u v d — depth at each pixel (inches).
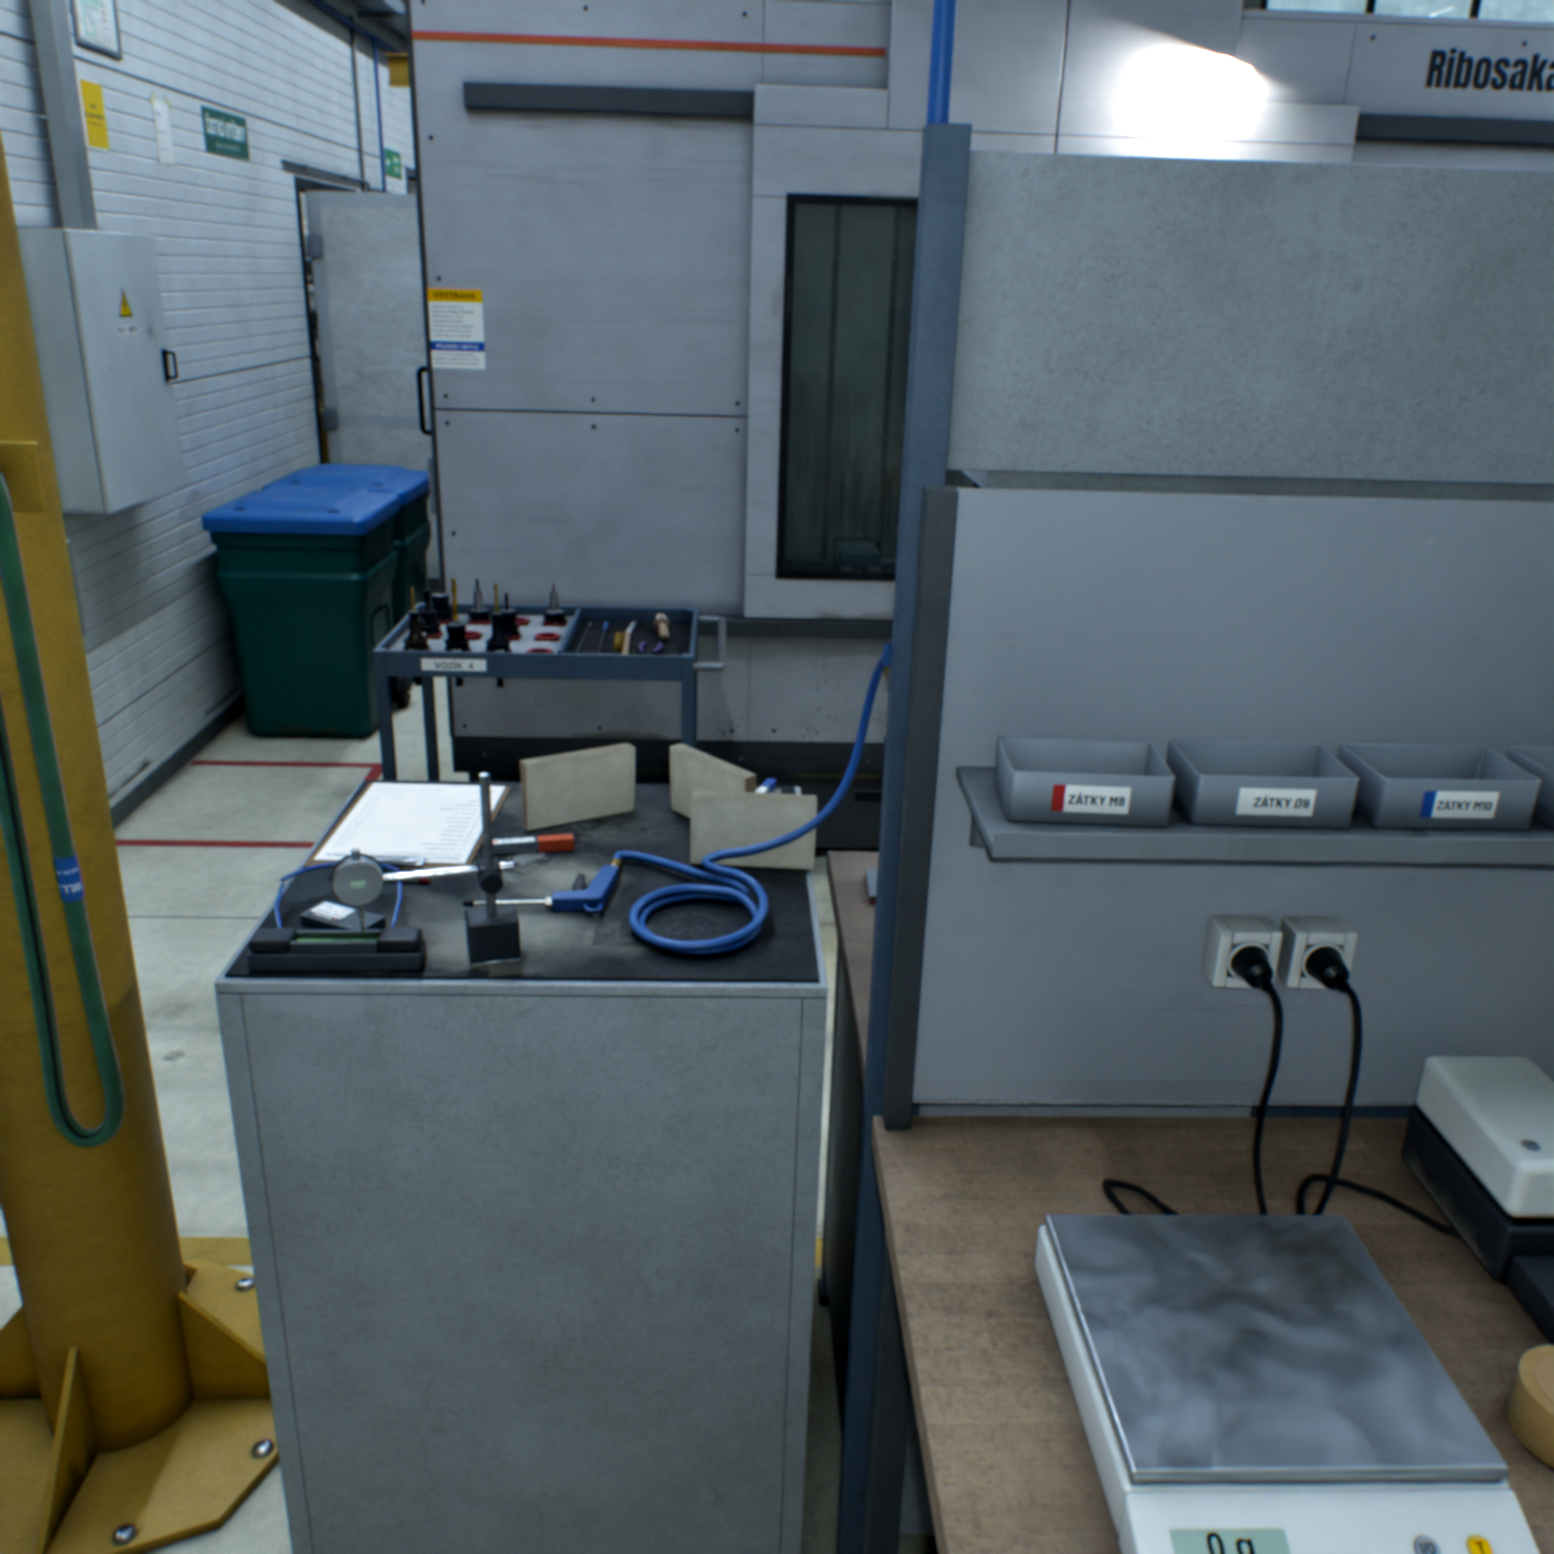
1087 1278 46.61
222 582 197.57
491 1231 66.32
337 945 61.39
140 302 165.04
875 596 154.63
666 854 75.19
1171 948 57.38
